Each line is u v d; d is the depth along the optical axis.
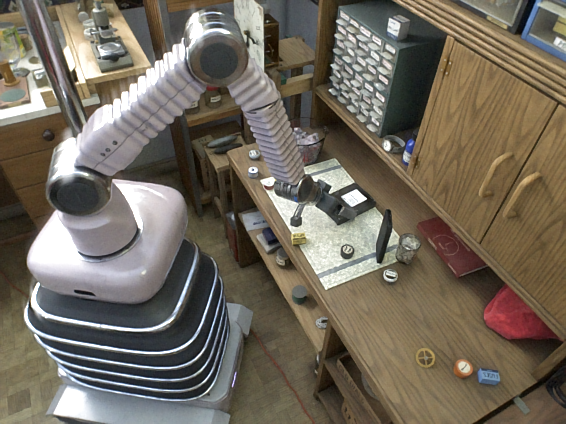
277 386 1.617
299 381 1.631
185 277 1.143
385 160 1.226
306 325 1.380
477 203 0.955
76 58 1.350
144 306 1.054
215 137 2.120
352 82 1.299
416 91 1.197
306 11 1.936
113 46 1.311
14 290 1.877
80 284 0.962
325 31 1.328
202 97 1.875
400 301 1.099
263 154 0.955
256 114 0.840
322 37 1.338
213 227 2.153
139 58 1.357
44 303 1.073
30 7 0.779
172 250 1.062
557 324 0.860
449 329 1.047
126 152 0.820
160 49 1.657
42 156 1.350
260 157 1.479
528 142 0.788
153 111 0.778
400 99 1.189
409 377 0.964
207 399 1.365
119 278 0.950
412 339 1.027
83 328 1.089
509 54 0.765
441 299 1.105
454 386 0.951
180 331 1.099
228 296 1.881
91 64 1.326
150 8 1.575
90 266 0.960
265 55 1.623
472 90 0.866
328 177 1.410
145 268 0.969
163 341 1.084
